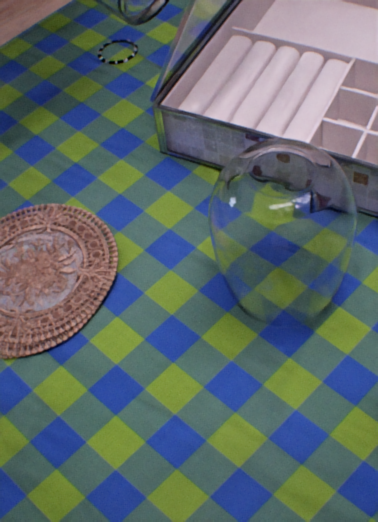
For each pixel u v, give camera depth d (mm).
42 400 487
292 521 423
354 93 583
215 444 458
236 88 601
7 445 469
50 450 465
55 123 649
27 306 531
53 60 705
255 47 632
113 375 494
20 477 455
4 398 490
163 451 458
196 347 502
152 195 586
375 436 450
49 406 484
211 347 500
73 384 493
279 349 494
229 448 456
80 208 576
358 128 556
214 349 499
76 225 566
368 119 597
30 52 718
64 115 654
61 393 489
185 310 520
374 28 682
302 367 485
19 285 540
